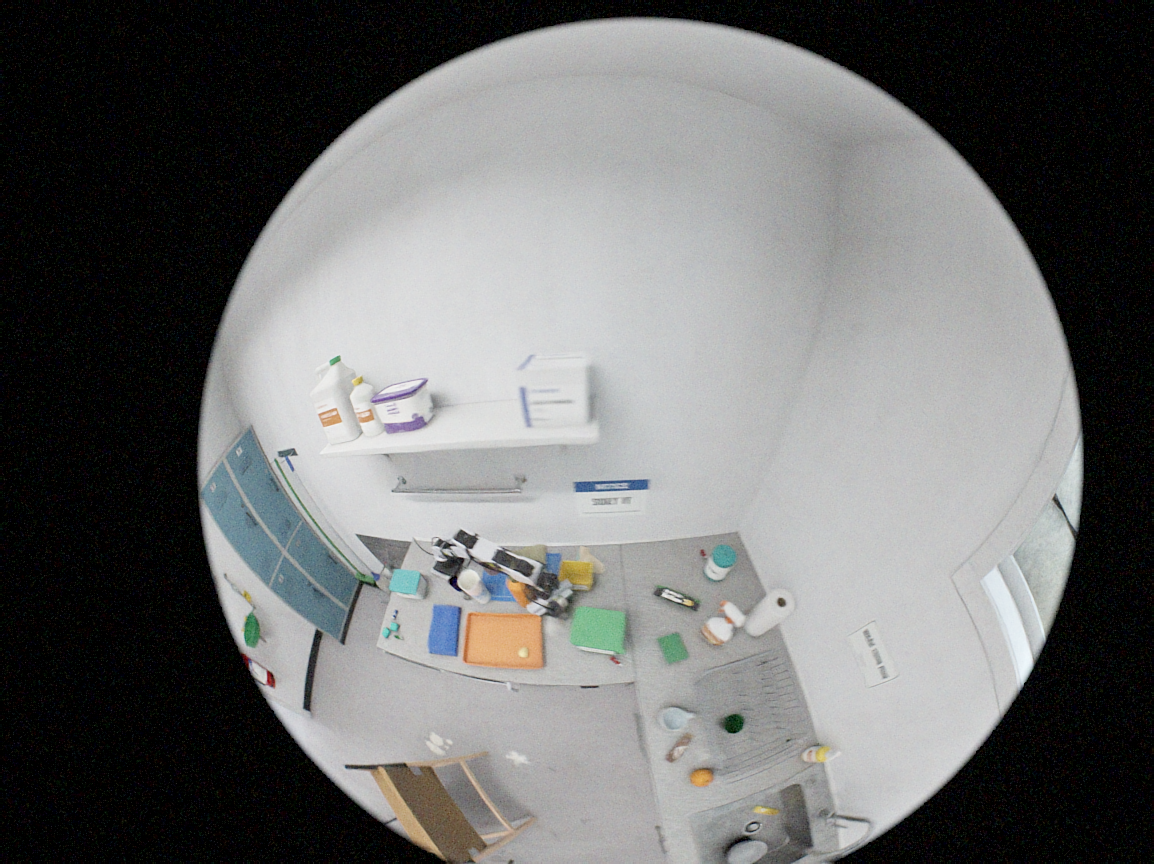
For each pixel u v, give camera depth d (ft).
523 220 1.310
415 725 2.157
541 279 1.659
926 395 1.091
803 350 2.310
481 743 2.491
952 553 0.829
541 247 1.491
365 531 3.085
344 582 3.562
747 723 1.746
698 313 2.014
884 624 1.300
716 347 2.231
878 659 1.214
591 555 3.613
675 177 1.223
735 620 2.186
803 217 1.400
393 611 2.232
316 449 1.892
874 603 1.479
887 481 1.528
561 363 1.699
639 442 2.789
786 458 2.961
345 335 1.320
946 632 0.665
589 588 3.128
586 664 2.381
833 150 0.757
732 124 0.801
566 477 2.948
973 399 0.680
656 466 3.032
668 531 3.877
